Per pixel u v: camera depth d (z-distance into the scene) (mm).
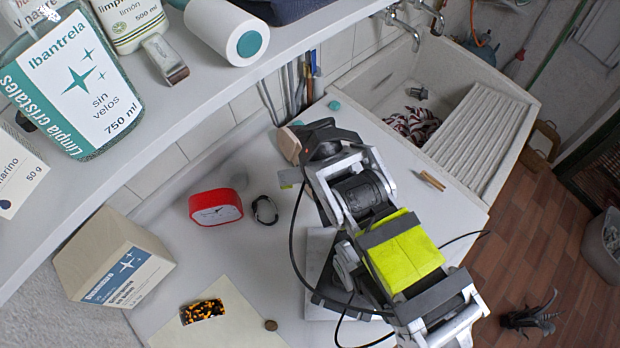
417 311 225
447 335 214
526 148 1622
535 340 1154
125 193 547
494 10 1508
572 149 1475
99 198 218
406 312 225
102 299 424
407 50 1092
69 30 138
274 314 542
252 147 742
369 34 880
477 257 1435
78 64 157
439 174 697
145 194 600
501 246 1456
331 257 577
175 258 597
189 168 644
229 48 246
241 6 320
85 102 180
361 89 1014
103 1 230
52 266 398
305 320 522
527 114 857
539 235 1470
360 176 332
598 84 1200
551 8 1187
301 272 587
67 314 348
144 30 292
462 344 244
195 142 631
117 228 416
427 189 677
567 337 1124
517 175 1686
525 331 1190
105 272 396
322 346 509
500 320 1238
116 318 489
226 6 254
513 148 782
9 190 183
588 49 1109
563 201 1574
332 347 507
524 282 1335
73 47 147
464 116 930
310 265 577
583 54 1179
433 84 1238
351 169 452
